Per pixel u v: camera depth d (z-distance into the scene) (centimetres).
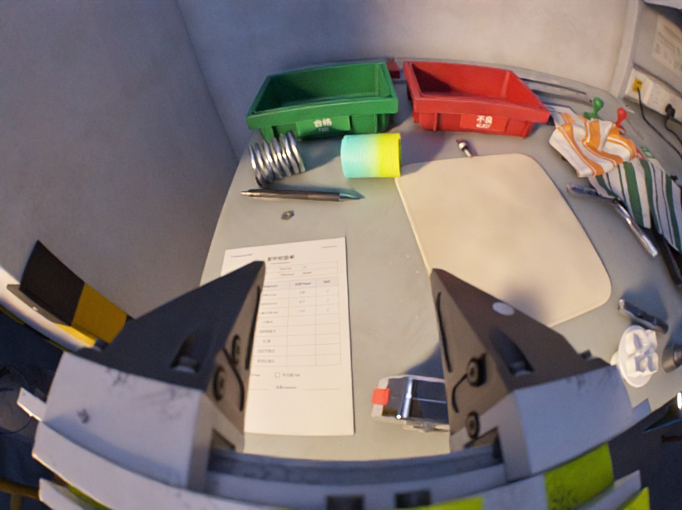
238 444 6.9
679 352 14.3
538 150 35.6
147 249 44.8
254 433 21.0
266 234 32.0
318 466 5.3
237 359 7.3
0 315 133.9
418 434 19.8
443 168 34.2
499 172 33.1
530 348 6.7
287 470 5.3
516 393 5.2
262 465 5.3
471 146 36.8
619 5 26.1
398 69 46.7
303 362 24.0
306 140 40.8
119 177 36.9
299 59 58.5
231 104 67.8
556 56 48.4
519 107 31.9
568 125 33.4
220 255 31.2
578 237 26.8
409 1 45.1
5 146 13.9
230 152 78.2
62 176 24.9
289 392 22.7
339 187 34.6
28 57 12.4
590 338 21.0
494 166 33.8
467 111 34.1
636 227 25.3
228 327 7.1
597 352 20.1
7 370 42.4
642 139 37.2
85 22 19.7
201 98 60.0
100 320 31.6
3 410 33.1
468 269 26.6
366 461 5.5
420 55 56.5
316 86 45.0
